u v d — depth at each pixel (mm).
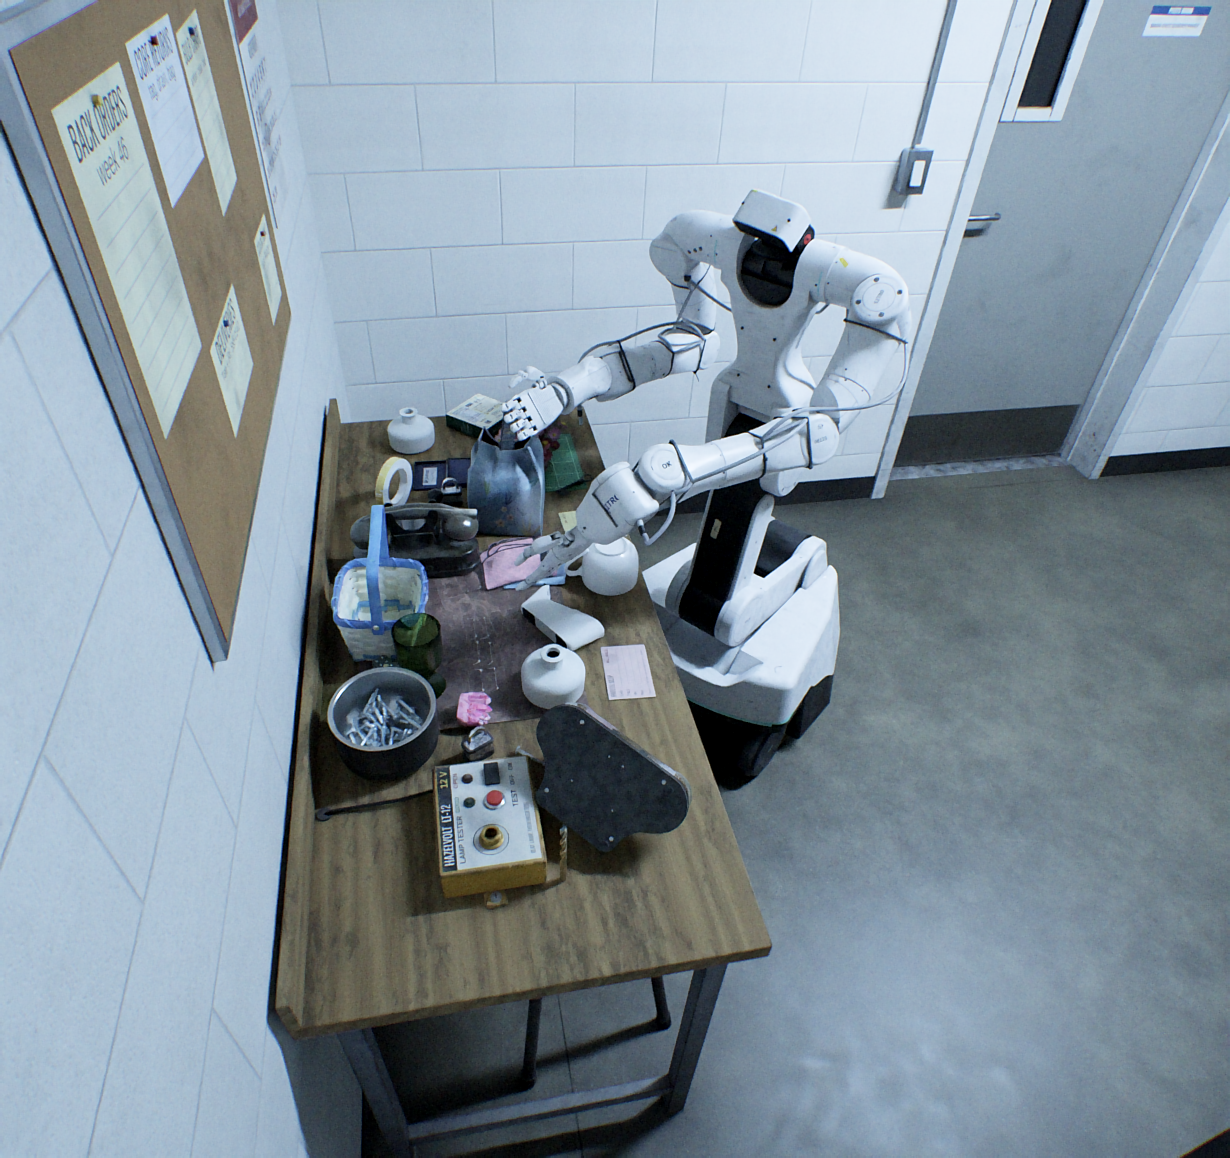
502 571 1677
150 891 702
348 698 1352
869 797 2236
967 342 3083
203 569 880
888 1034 1785
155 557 797
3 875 491
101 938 605
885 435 3090
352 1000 1076
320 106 2073
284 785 1230
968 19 2213
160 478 780
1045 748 2374
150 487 782
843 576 2913
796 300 1558
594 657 1543
